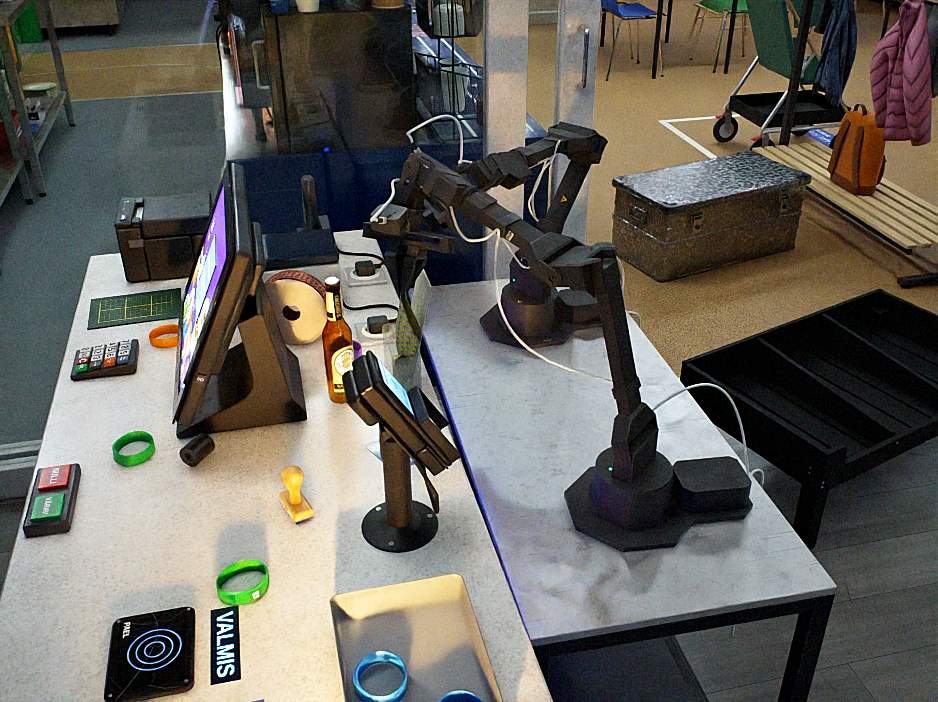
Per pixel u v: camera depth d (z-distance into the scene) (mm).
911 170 5193
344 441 1495
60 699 1066
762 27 5155
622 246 4178
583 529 1466
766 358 2852
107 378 1662
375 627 1155
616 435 1420
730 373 2876
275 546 1284
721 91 6628
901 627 2322
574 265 1328
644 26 8560
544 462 1629
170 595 1205
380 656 1099
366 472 1425
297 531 1310
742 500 1498
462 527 1316
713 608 1334
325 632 1150
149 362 1709
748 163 4272
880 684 2173
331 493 1382
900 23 3801
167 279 2007
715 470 1521
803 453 2422
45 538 1300
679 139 5689
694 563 1412
